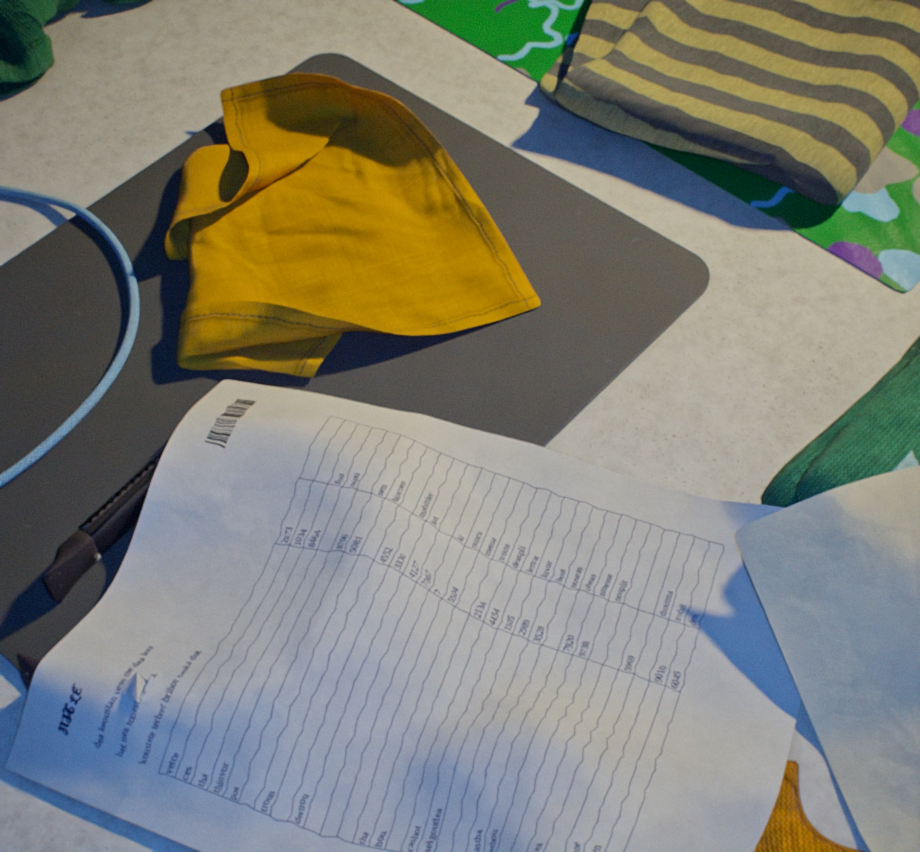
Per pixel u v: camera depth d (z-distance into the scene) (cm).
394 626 52.0
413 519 54.9
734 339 63.3
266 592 53.1
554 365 61.9
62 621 54.0
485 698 51.3
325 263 65.3
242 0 78.9
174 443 56.3
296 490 55.4
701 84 71.2
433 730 50.2
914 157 70.7
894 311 64.4
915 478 53.7
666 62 72.9
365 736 50.2
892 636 51.3
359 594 52.1
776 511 55.7
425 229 66.9
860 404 58.6
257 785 49.0
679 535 56.8
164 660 50.9
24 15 73.5
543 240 66.6
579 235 66.8
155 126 72.3
